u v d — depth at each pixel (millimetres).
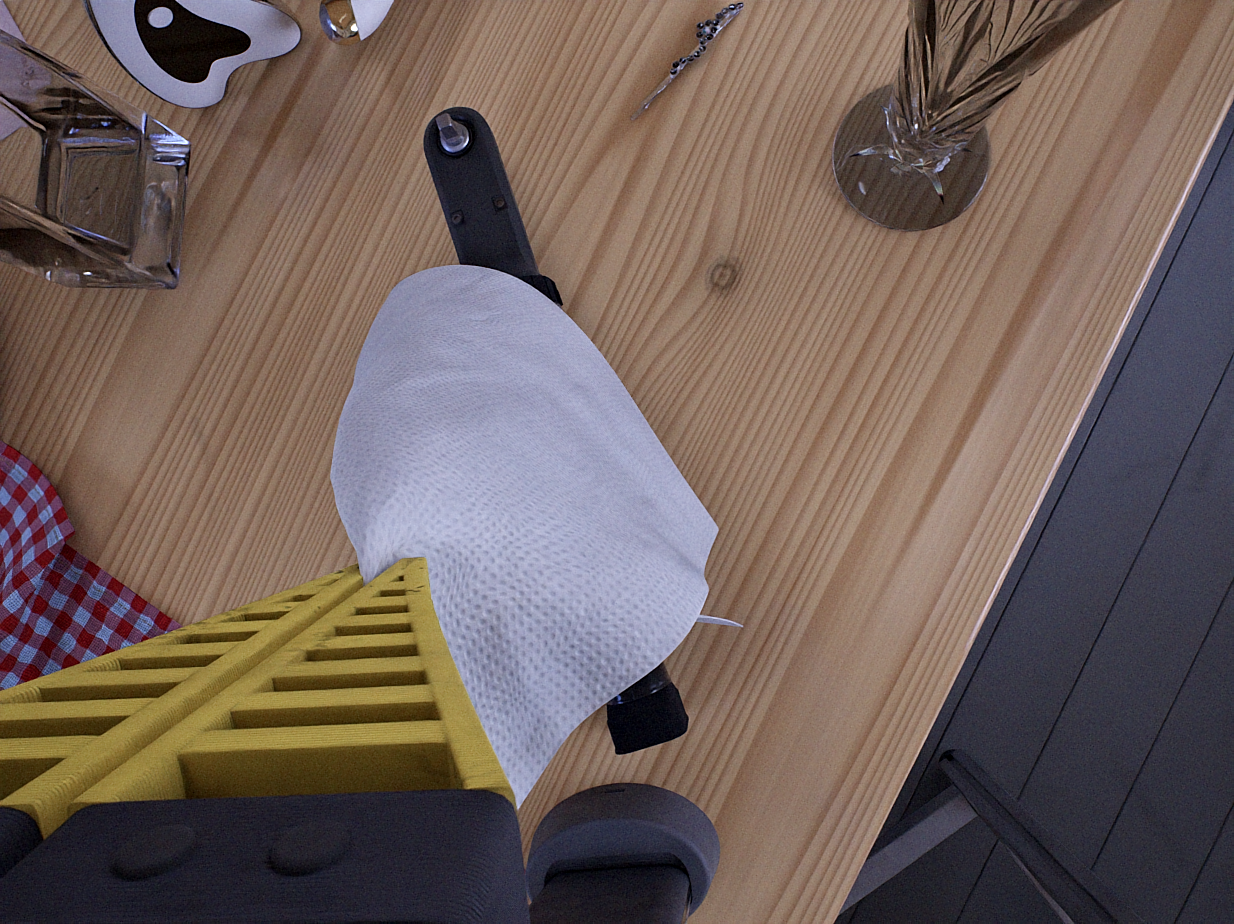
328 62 372
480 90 363
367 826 51
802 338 340
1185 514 1186
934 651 327
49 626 368
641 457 271
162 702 74
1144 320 1212
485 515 146
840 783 328
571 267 353
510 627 144
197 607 363
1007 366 330
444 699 70
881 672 328
